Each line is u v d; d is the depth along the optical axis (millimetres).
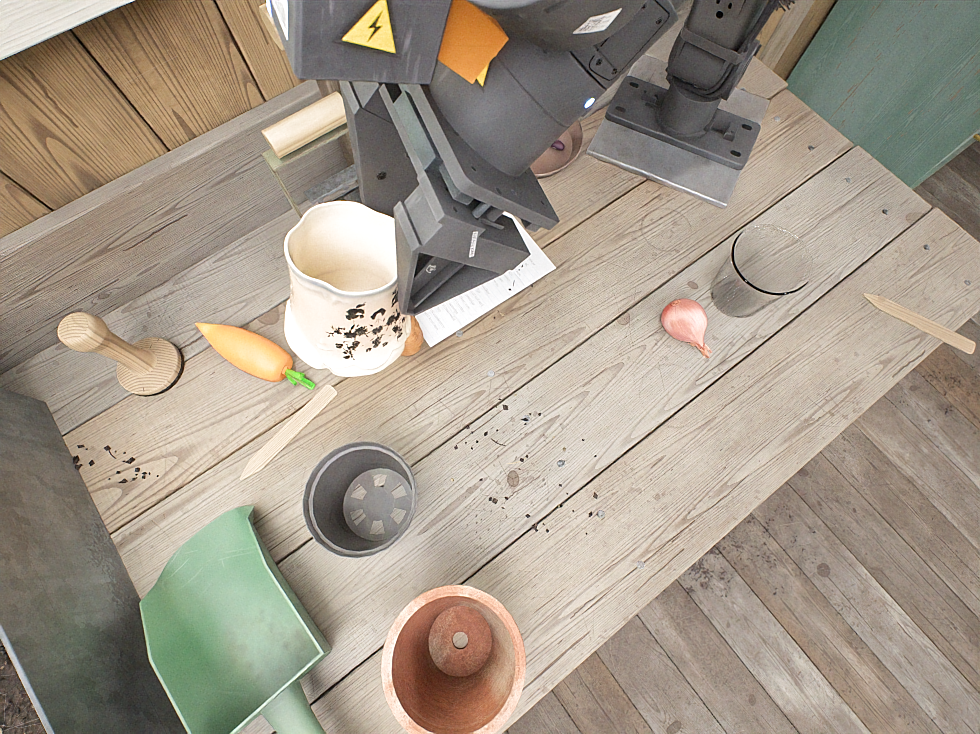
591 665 1245
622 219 627
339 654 471
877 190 644
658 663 1247
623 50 198
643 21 189
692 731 1202
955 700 1227
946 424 1448
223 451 530
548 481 523
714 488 523
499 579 493
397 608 484
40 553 412
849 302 593
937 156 1194
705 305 590
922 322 583
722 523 511
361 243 329
